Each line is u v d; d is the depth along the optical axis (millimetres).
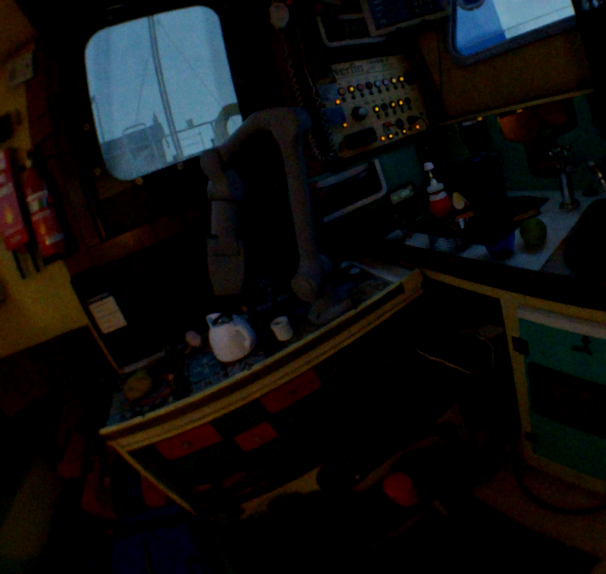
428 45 1090
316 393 663
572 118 1184
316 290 618
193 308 677
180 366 533
